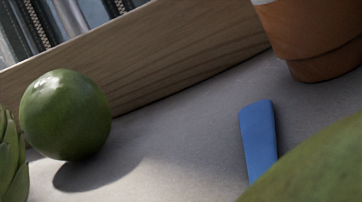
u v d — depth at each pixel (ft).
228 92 0.822
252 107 0.617
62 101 0.790
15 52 1.496
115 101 1.099
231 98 0.774
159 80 1.055
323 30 0.531
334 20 0.517
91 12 1.386
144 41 1.067
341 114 0.430
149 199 0.531
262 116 0.551
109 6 1.365
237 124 0.629
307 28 0.552
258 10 0.662
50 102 0.796
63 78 0.834
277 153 0.453
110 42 1.099
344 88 0.491
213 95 0.860
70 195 0.687
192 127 0.737
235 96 0.771
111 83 1.101
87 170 0.787
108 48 1.102
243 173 0.458
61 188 0.744
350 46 0.519
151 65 1.062
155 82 1.059
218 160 0.539
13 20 1.487
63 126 0.774
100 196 0.625
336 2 0.513
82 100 0.796
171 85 1.044
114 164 0.751
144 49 1.067
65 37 1.418
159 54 1.054
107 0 1.367
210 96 0.865
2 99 1.218
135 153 0.757
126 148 0.813
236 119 0.653
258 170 0.392
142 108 1.074
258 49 0.959
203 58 1.012
